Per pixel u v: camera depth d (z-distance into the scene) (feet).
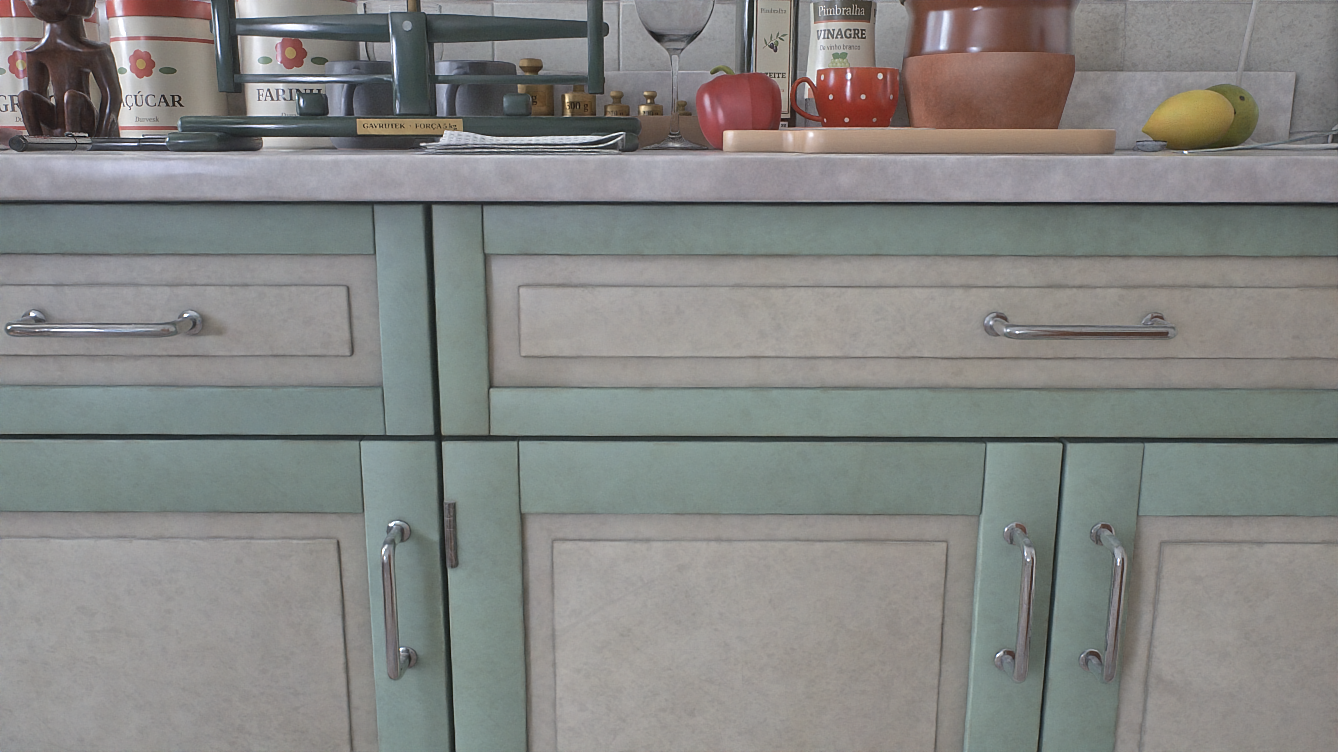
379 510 2.588
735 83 3.282
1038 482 2.560
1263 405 2.518
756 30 3.841
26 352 2.525
